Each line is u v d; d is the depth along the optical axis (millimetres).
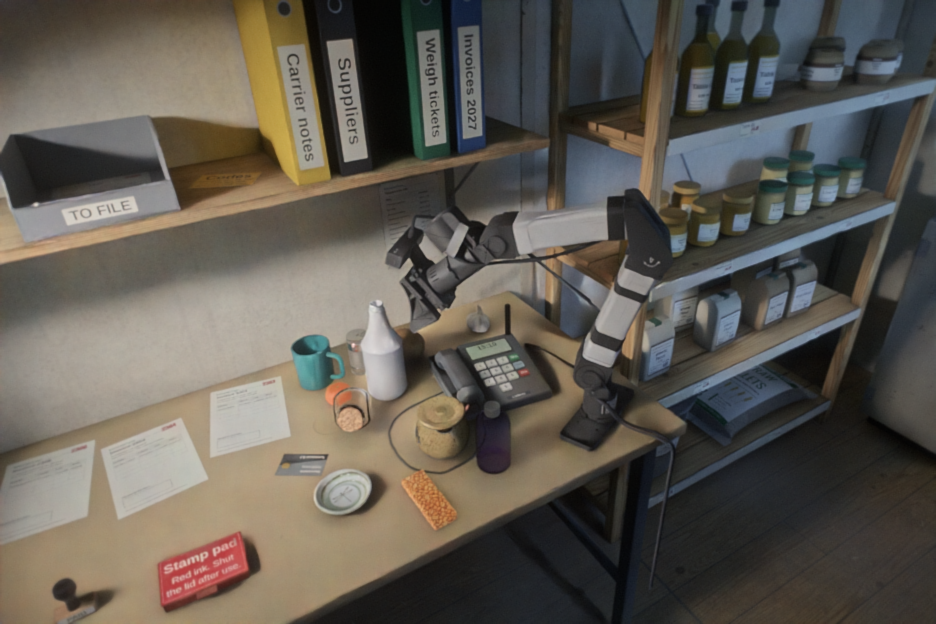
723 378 1691
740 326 1868
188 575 887
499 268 1596
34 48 938
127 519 1008
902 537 1771
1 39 915
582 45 1432
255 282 1278
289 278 1313
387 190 1338
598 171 1624
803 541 1772
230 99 1106
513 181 1500
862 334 2433
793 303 1866
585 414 1158
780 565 1708
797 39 1792
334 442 1147
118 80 1010
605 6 1418
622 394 1219
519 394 1211
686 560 1733
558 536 1822
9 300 1066
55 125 993
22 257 815
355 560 920
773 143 1943
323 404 1247
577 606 1626
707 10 1233
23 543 974
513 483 1040
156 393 1273
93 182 1024
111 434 1194
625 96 1561
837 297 1994
